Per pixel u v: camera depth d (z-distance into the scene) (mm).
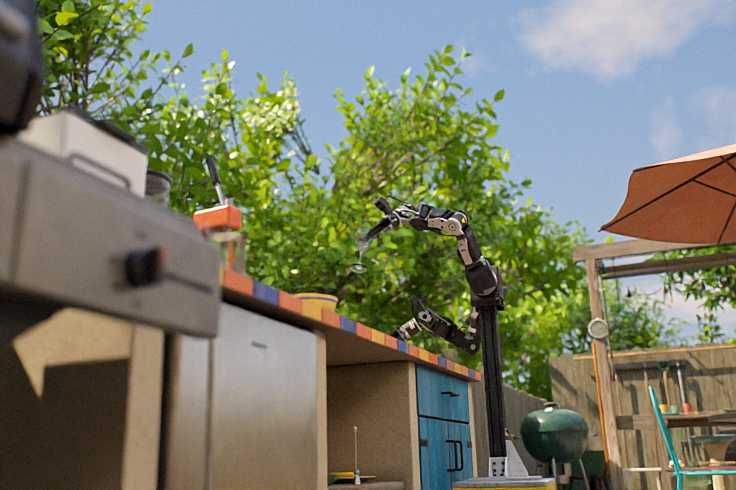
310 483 1628
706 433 8524
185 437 1235
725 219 4959
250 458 1413
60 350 1228
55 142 1371
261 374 1495
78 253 807
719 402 8555
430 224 2620
